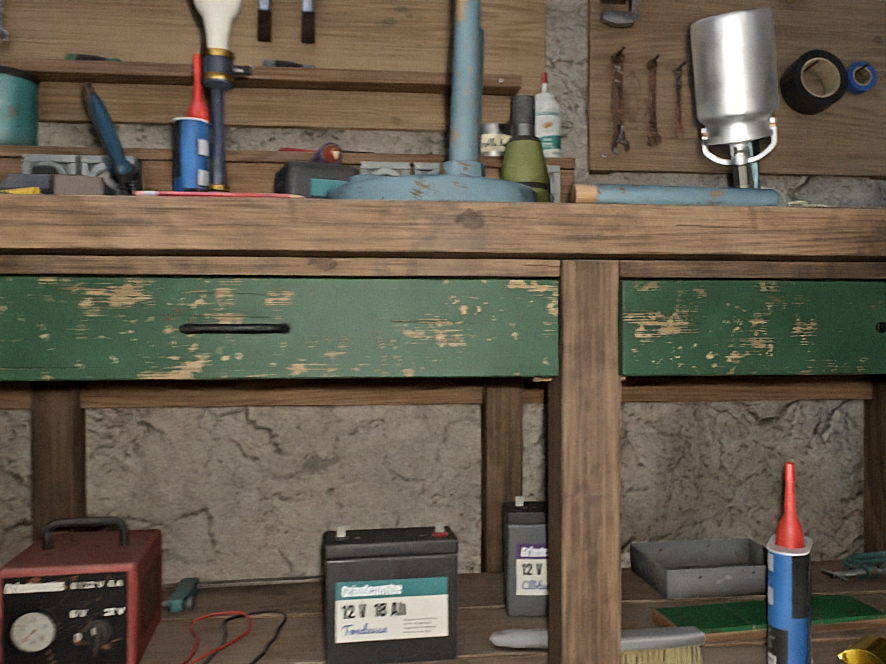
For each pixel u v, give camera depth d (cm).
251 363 81.2
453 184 80.7
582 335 86.4
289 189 100.5
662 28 151.3
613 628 86.9
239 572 146.4
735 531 158.5
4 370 78.6
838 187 160.0
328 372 82.0
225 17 95.0
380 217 78.9
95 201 76.0
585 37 152.8
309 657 103.8
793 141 154.3
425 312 83.1
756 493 159.2
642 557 135.3
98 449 145.4
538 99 140.1
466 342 83.6
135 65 134.8
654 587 130.3
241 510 147.3
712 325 86.5
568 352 86.2
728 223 82.9
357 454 149.2
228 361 80.9
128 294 79.8
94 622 95.7
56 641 95.7
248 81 138.7
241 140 146.7
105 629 95.4
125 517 145.3
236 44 142.3
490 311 83.8
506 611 120.6
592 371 86.5
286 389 141.0
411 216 79.3
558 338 84.7
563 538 86.3
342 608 100.4
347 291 82.2
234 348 81.0
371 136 149.5
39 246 75.5
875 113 156.1
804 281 87.7
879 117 156.2
